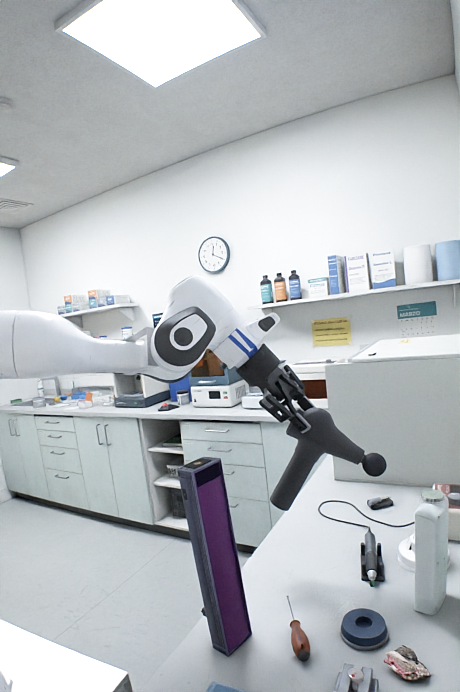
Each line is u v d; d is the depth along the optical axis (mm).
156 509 2652
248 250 2616
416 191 2057
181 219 2842
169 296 694
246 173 2536
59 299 3656
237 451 2199
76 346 637
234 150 2551
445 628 560
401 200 2104
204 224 2753
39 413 3073
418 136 1999
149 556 2438
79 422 2859
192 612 1886
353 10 1371
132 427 2589
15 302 3764
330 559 797
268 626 632
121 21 1289
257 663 556
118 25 1308
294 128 2330
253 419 2096
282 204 2450
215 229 2716
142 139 2352
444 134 1932
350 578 726
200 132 2359
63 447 3024
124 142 2357
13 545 2708
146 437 2602
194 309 663
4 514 3256
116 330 3343
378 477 1111
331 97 2074
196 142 2492
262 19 1409
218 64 1690
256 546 2236
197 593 2031
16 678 739
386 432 1081
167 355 641
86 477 2922
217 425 2241
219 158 2614
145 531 2763
